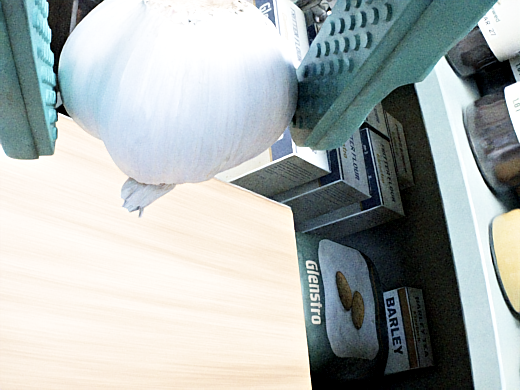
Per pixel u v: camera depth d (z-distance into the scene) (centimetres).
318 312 70.0
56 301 30.8
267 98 11.3
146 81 10.7
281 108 11.7
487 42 59.7
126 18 11.2
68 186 34.1
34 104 9.8
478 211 53.0
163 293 37.3
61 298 31.1
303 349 47.1
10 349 27.5
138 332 34.6
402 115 113.8
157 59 10.7
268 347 43.8
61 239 32.4
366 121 90.3
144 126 10.8
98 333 32.3
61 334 30.3
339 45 11.0
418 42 9.2
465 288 50.3
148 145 11.0
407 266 104.8
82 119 12.2
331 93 11.4
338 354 70.5
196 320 38.8
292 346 46.1
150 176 11.8
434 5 8.3
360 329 76.7
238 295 43.1
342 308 74.4
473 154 58.2
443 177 54.6
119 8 11.4
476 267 50.2
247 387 40.4
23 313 28.8
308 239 74.4
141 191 13.9
